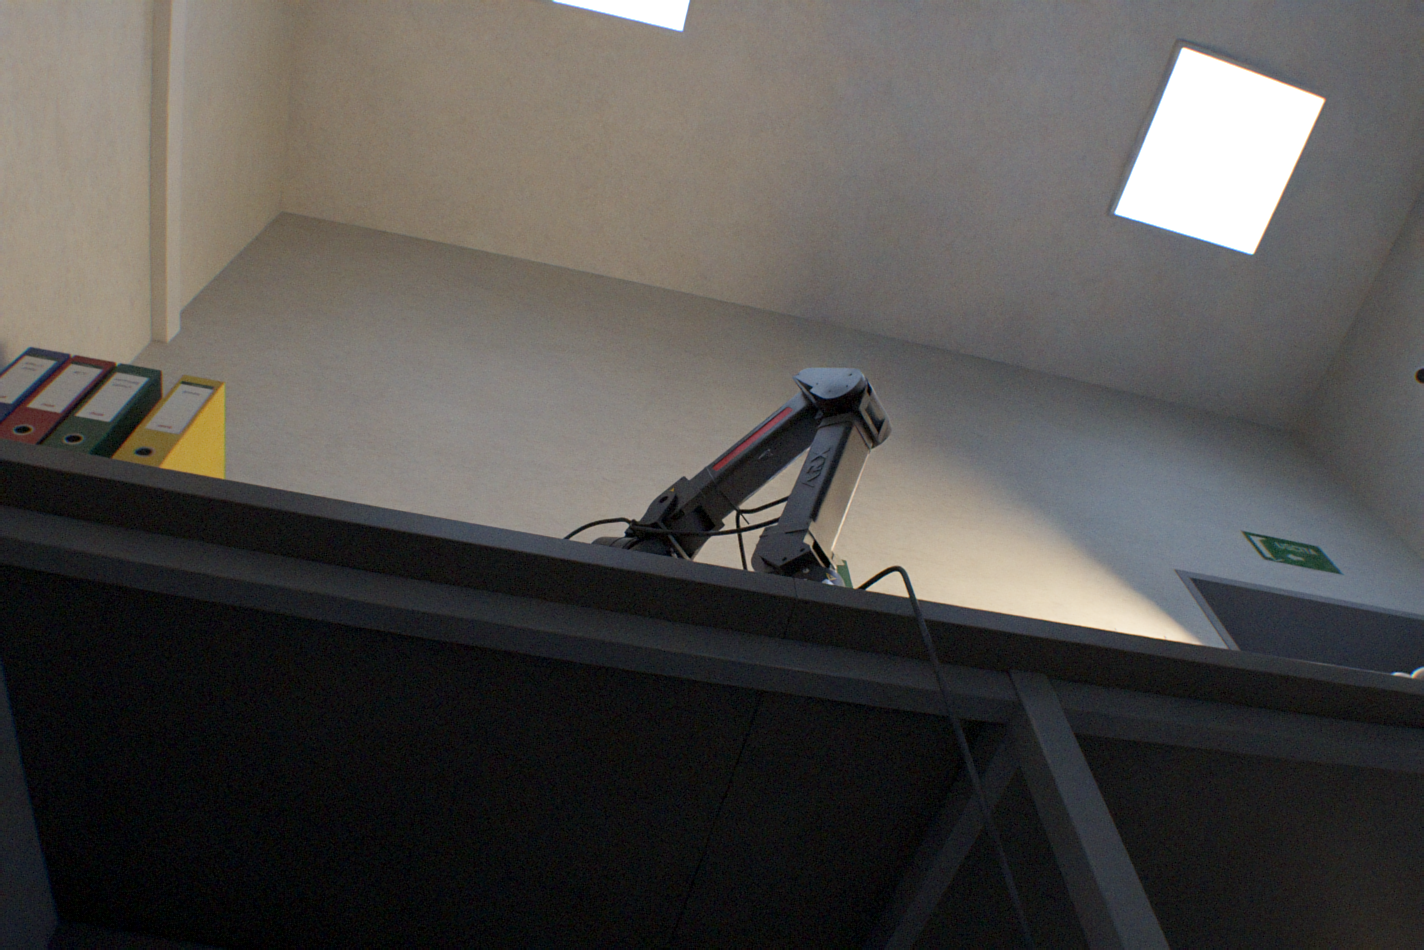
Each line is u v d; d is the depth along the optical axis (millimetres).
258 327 2530
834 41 3048
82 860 1032
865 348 3427
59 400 1558
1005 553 2492
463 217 3273
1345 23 3060
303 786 982
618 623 873
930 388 3272
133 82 1957
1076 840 783
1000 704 917
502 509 2129
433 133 3125
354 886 1067
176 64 2059
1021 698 915
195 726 934
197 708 923
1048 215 3374
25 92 1557
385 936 1116
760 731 973
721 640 888
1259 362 3708
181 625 871
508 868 1061
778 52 3058
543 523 2123
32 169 1640
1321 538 3071
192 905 1077
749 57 3062
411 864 1051
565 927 1120
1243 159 3266
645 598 881
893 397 3134
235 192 2736
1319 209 3398
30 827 988
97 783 970
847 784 1019
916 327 3567
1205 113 3180
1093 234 3416
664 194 3273
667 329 3146
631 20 2956
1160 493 3037
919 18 3023
